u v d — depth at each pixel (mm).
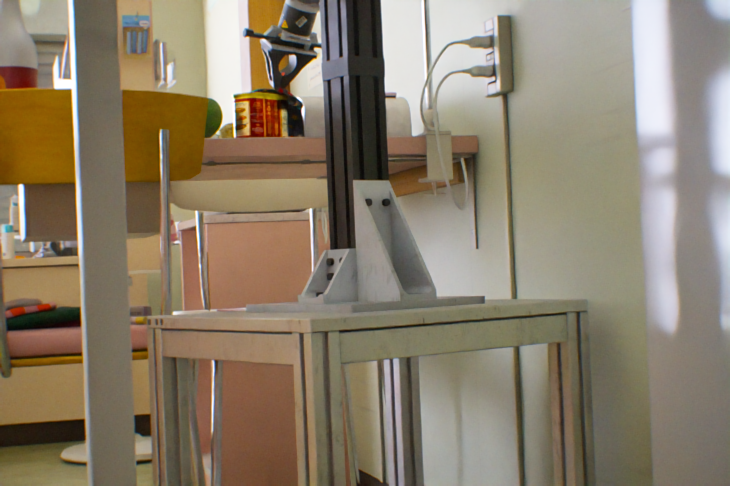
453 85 2199
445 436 2305
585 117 1718
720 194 675
